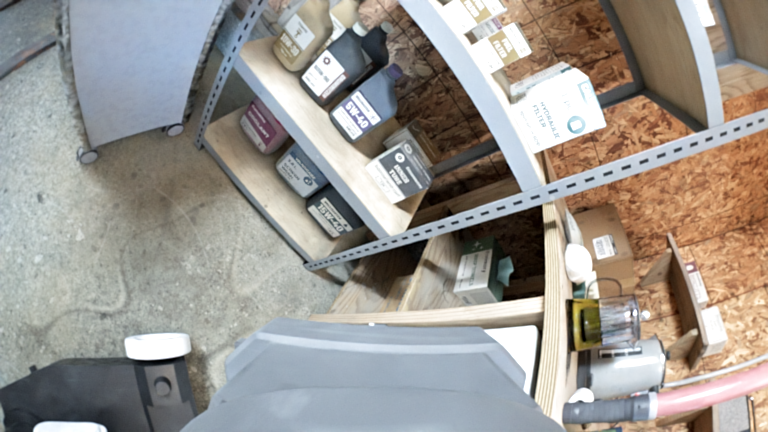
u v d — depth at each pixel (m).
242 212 0.912
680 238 0.738
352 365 0.073
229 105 0.943
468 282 0.878
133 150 0.626
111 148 0.561
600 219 0.795
